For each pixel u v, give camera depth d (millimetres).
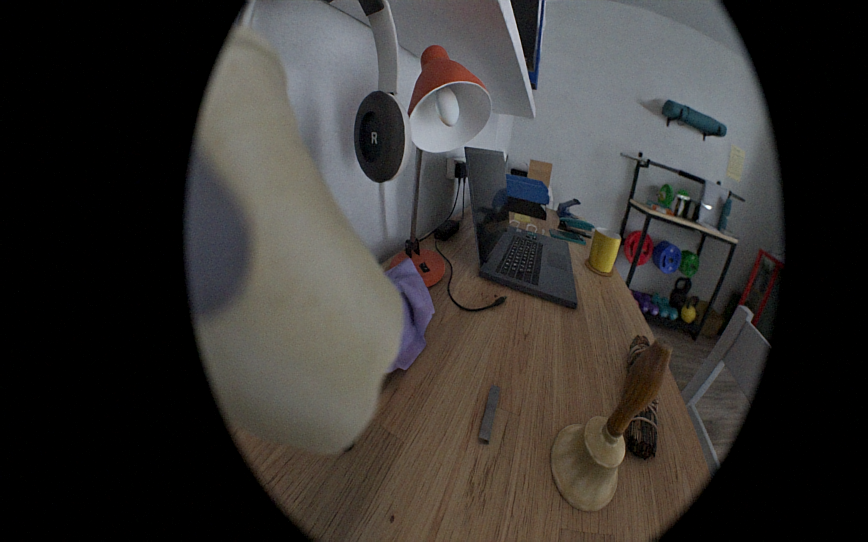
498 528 114
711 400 768
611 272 535
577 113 1568
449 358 264
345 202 337
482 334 310
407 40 348
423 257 438
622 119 1451
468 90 293
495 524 116
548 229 817
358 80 304
